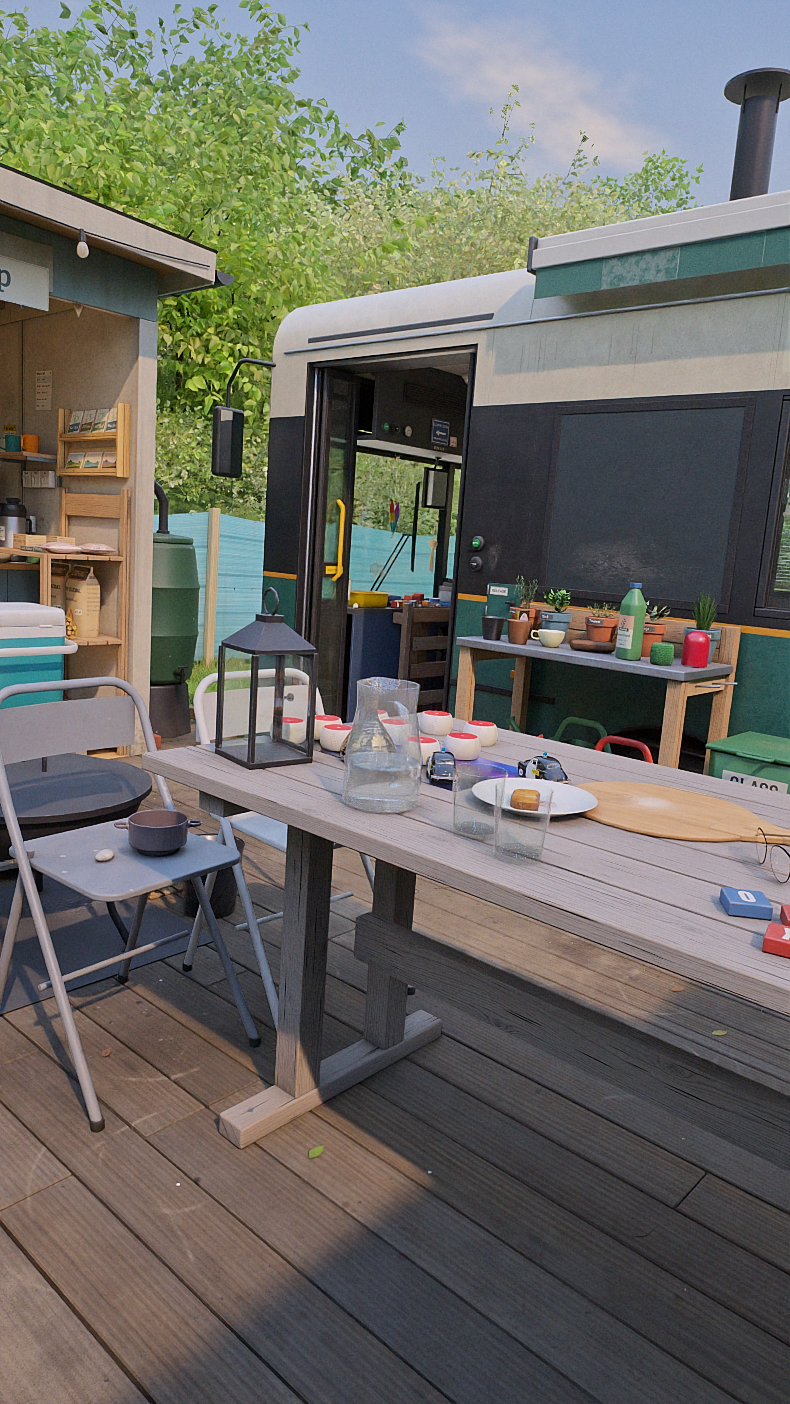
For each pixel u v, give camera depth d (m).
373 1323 1.348
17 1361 1.246
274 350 4.729
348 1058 1.951
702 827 1.385
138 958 2.418
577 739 3.709
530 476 3.754
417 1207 1.590
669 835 1.341
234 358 10.390
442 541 5.870
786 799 1.620
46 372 4.757
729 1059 2.134
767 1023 2.315
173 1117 1.786
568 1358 1.311
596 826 1.380
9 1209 1.519
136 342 4.197
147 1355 1.270
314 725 1.631
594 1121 1.866
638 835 1.350
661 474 3.373
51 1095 1.827
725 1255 1.528
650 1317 1.392
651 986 2.473
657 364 3.349
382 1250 1.488
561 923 1.063
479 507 3.939
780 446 3.085
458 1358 1.299
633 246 3.249
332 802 1.409
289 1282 1.411
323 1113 1.831
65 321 4.594
